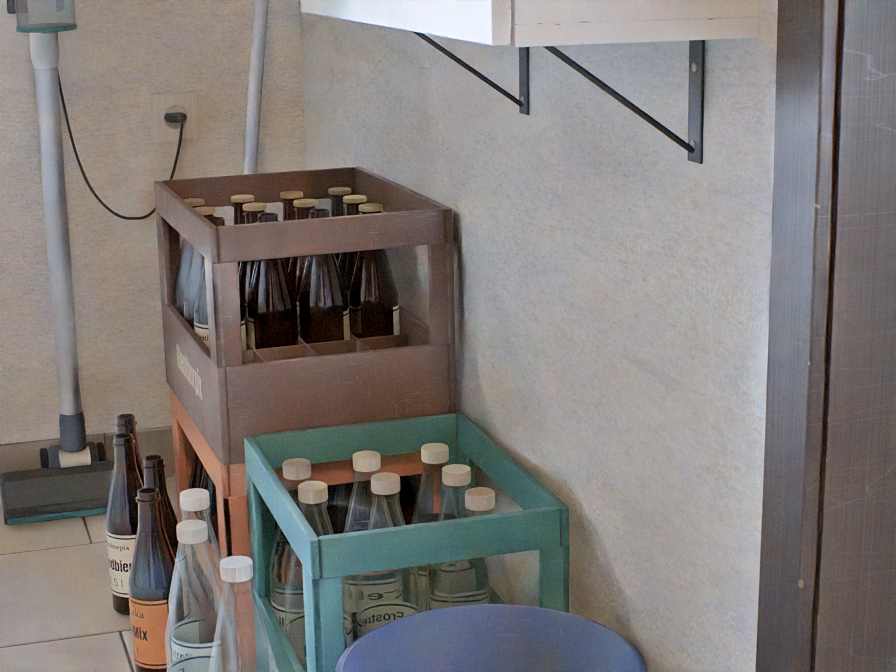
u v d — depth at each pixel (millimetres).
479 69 1850
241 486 1945
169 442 2760
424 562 1620
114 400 2722
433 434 1972
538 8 1172
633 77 1456
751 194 1269
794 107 1164
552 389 1727
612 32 1194
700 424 1395
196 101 2634
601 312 1580
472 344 1971
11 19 2523
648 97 1431
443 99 1986
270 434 1914
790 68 1164
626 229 1504
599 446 1617
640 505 1534
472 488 1784
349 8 1532
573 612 1731
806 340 1181
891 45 1133
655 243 1447
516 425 1847
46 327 2656
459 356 2024
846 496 1213
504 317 1851
